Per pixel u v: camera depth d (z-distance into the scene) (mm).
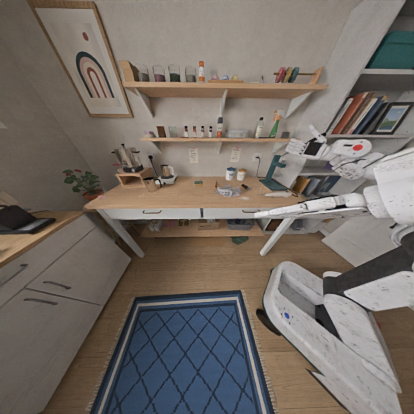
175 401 586
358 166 428
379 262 394
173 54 690
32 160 766
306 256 1306
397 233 386
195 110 869
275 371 665
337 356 507
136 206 718
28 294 492
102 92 782
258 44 671
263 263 1232
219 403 582
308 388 621
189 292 1000
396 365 685
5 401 434
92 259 777
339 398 535
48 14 586
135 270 1161
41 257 532
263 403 583
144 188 936
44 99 813
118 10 592
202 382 632
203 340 762
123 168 819
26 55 683
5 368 434
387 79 636
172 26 626
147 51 681
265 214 207
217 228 1357
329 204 151
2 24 613
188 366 676
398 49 548
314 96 801
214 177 1195
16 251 463
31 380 499
